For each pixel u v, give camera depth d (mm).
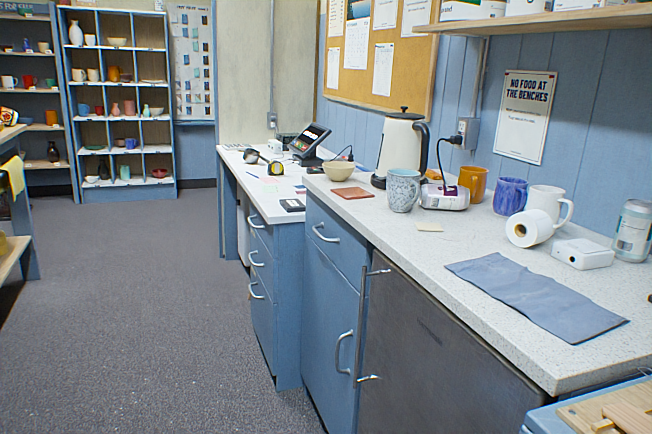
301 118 2858
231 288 2576
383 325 1044
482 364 717
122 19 3817
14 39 3605
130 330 2137
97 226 3396
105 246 3052
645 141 950
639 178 968
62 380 1786
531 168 1252
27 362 1878
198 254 2999
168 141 4263
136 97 4047
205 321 2241
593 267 864
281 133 2843
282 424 1626
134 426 1583
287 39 2674
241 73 2644
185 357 1964
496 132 1365
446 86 1590
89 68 3846
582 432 458
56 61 3503
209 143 4413
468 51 1465
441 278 799
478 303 719
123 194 3985
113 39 3626
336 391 1364
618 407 473
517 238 959
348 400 1274
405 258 881
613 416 460
